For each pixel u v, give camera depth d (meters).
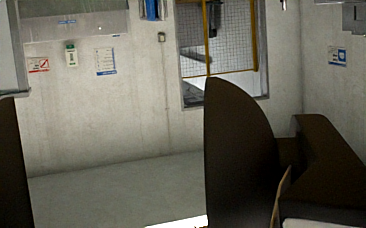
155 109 5.325
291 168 0.075
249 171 0.066
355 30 4.064
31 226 0.061
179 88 5.358
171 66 5.288
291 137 0.082
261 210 0.067
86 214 4.017
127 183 4.669
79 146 5.167
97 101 5.135
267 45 5.556
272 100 5.698
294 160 0.075
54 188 4.696
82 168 5.218
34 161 5.064
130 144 5.318
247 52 7.455
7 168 0.063
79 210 4.112
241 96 0.076
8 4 2.030
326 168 0.055
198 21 8.718
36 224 3.896
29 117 4.971
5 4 2.032
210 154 0.065
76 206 4.205
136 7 5.072
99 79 5.099
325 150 0.061
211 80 0.078
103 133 5.213
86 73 5.051
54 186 4.752
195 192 4.295
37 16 4.382
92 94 5.107
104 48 5.050
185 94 21.253
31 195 4.556
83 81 5.057
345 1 4.186
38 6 4.379
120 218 3.884
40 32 4.766
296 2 5.561
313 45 5.380
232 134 0.068
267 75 5.618
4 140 0.065
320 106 5.393
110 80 5.133
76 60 4.891
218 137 0.067
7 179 0.062
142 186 4.555
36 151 5.052
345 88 4.837
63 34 4.830
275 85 5.674
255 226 0.067
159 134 5.389
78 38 4.966
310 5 5.331
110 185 4.653
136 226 3.714
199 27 8.743
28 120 4.974
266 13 5.483
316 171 0.054
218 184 0.064
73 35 4.858
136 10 5.078
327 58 5.114
